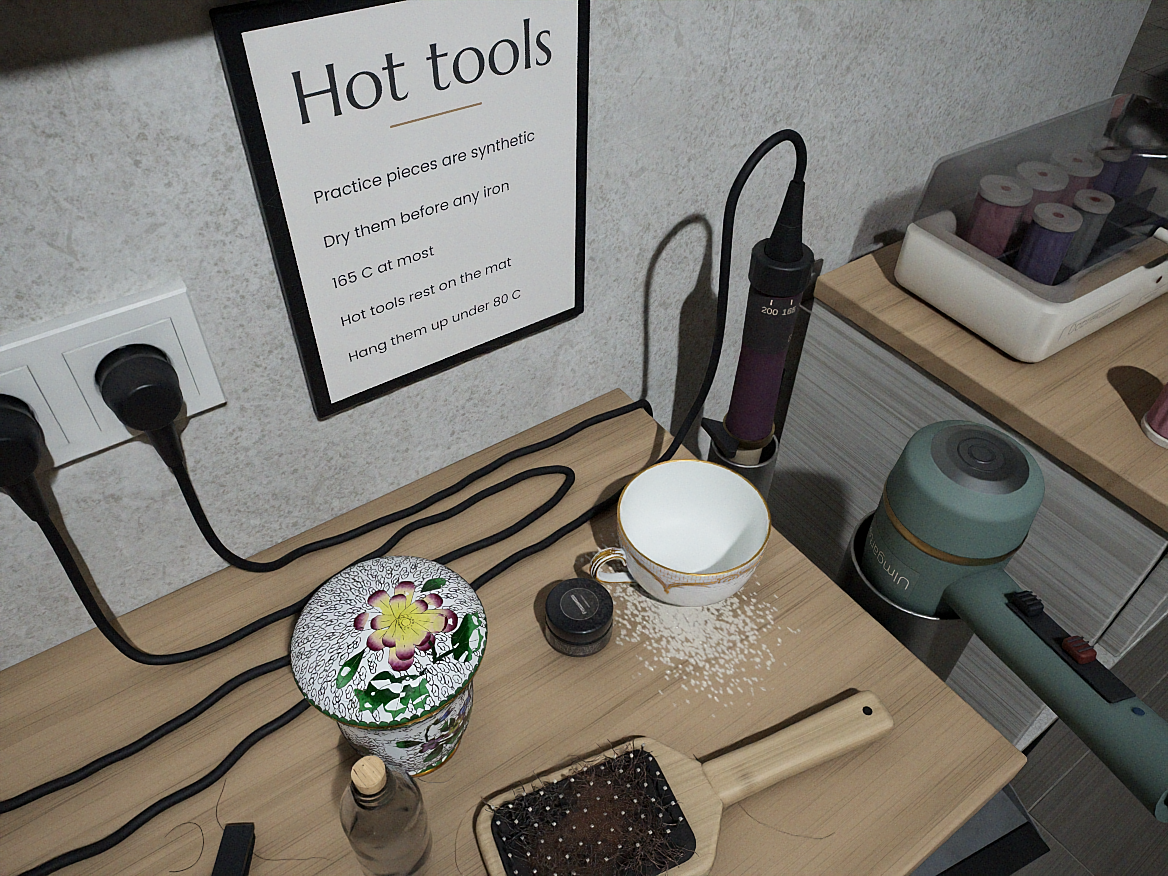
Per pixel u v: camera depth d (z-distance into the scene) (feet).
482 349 1.997
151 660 1.734
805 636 1.861
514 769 1.635
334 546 2.008
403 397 1.993
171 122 1.355
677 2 1.796
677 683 1.774
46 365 1.424
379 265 1.695
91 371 1.473
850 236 2.711
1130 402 2.139
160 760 1.629
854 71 2.258
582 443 2.272
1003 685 2.555
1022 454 1.770
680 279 2.338
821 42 2.121
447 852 1.523
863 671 1.802
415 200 1.657
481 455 2.232
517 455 2.214
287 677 1.762
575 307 2.100
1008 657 1.680
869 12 2.159
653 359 2.478
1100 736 1.476
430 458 2.168
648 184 2.057
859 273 2.525
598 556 1.818
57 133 1.270
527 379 2.210
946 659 2.033
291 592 1.913
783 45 2.050
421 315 1.831
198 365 1.592
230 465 1.815
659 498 2.018
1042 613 1.683
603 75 1.795
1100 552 2.101
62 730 1.666
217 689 1.717
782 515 3.146
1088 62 2.961
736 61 1.992
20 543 1.628
